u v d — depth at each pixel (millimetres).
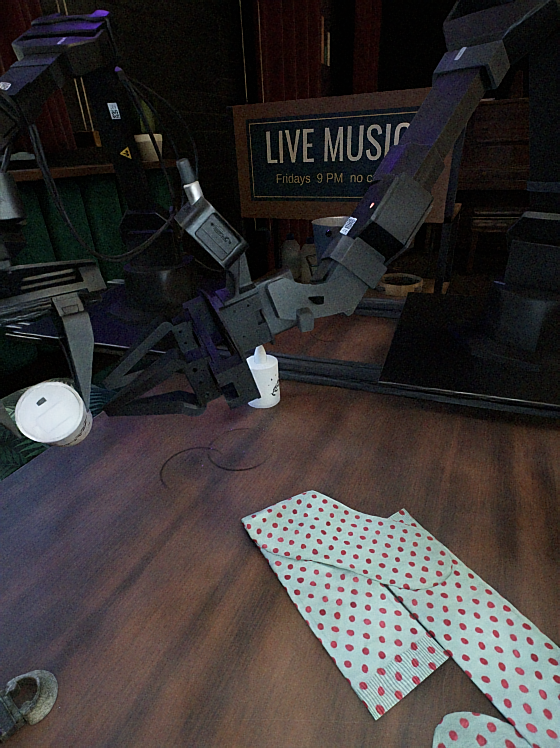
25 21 1079
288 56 2198
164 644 297
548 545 354
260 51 1901
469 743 239
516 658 277
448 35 377
